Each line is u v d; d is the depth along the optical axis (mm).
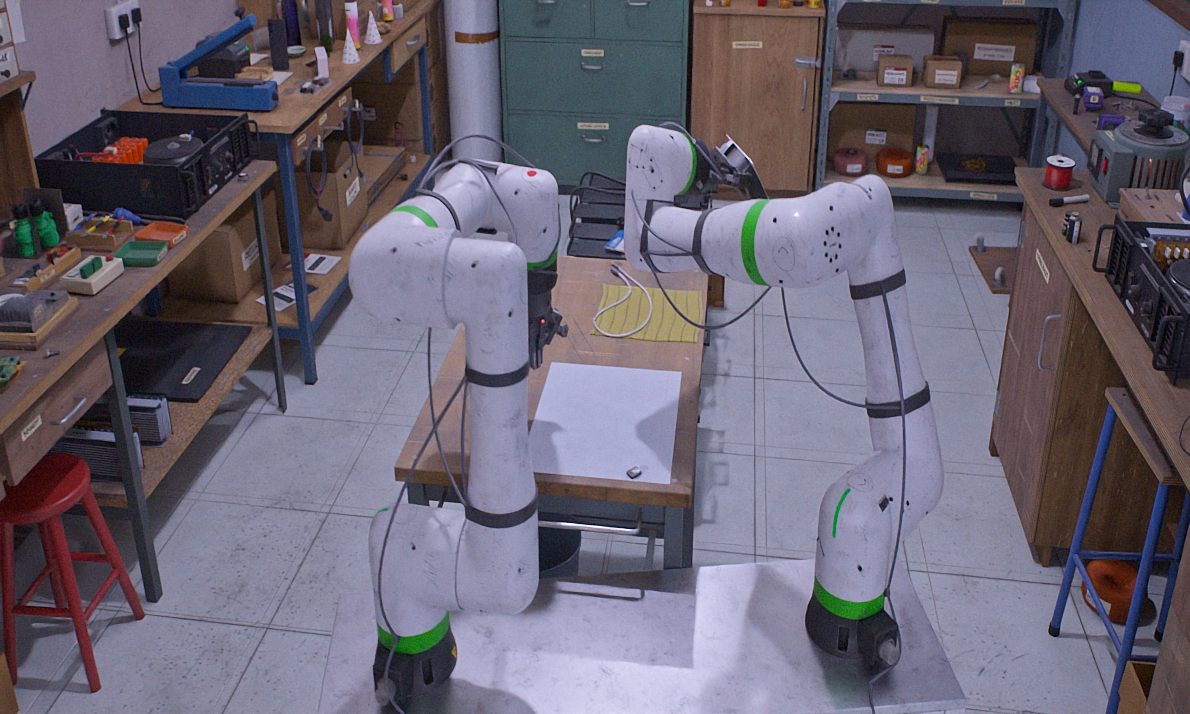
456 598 1737
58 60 3622
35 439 2535
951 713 1811
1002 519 3456
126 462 2986
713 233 1912
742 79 5442
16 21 3401
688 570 2079
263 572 3270
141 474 3151
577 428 2196
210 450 3817
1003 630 3039
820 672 1856
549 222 1989
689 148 2143
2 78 2979
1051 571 3246
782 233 1770
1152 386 2316
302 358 4148
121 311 2803
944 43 5540
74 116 3723
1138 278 2530
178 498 3583
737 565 2090
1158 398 2276
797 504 3530
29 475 2833
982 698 2831
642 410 2251
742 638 1925
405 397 4104
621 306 2646
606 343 2494
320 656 2975
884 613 1864
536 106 5647
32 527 3460
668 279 2774
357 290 1595
